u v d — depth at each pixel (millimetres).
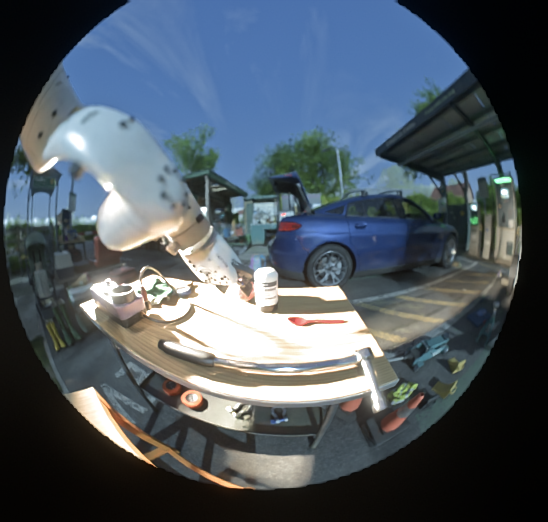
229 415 327
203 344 278
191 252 236
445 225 1577
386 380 120
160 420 250
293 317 377
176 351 213
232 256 280
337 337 280
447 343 370
